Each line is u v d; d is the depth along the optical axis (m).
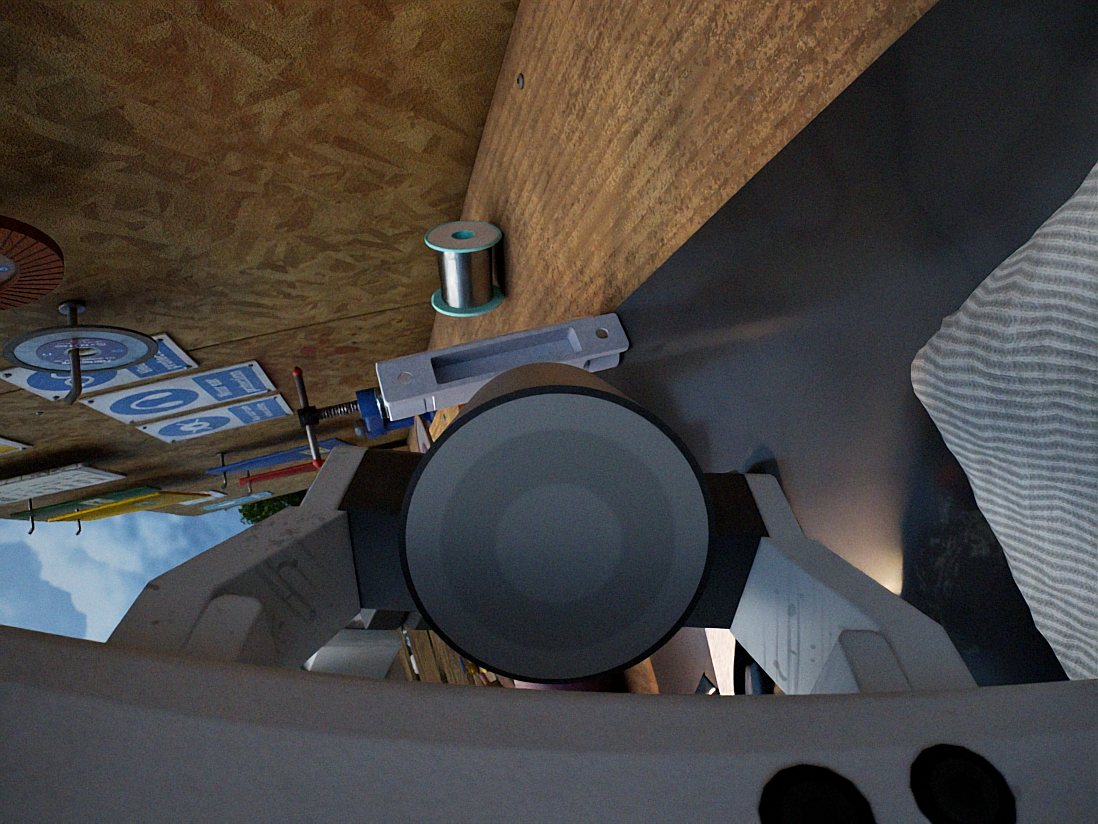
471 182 0.450
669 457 0.069
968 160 0.106
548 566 0.070
